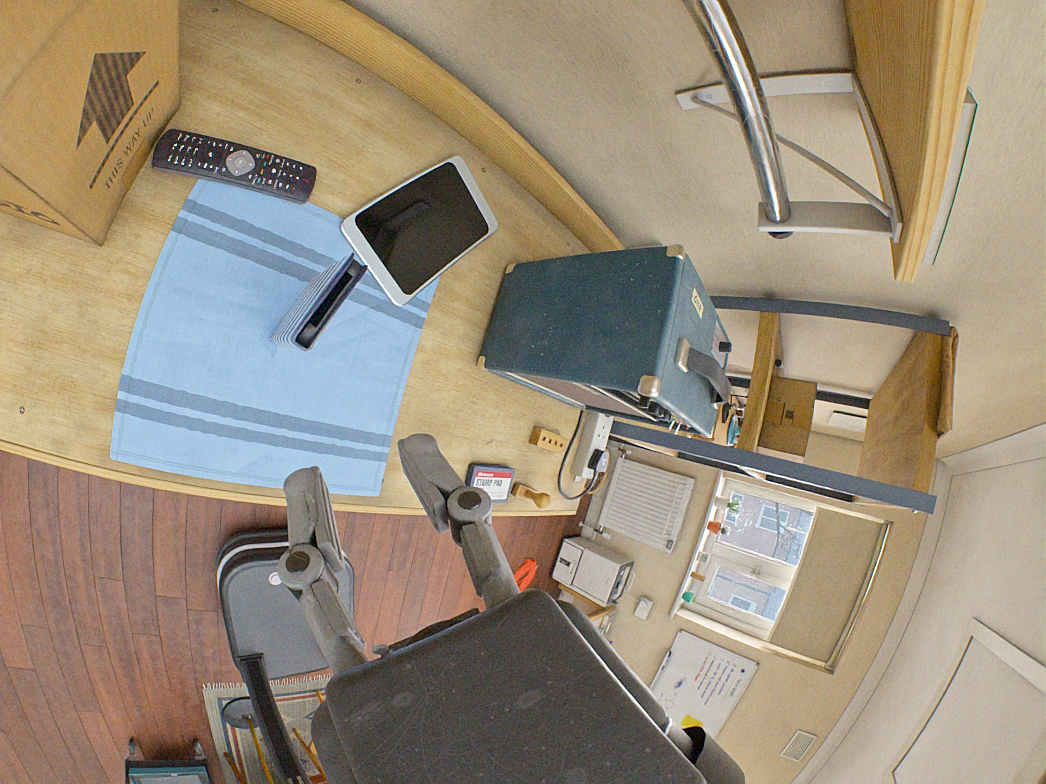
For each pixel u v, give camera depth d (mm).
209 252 267
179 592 846
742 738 1442
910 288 386
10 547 333
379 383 444
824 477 515
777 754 1235
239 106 234
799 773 1064
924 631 790
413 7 241
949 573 775
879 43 73
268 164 270
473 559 83
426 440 118
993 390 414
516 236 561
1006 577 376
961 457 900
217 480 314
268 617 886
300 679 1216
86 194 113
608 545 2530
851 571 1447
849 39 121
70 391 178
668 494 2234
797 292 605
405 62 306
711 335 464
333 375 398
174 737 704
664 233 611
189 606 871
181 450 280
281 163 280
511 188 532
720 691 1668
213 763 816
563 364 426
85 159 91
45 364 151
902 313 436
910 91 66
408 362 469
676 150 397
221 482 318
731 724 1534
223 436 314
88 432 198
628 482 2451
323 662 1039
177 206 228
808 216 221
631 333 370
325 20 226
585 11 225
